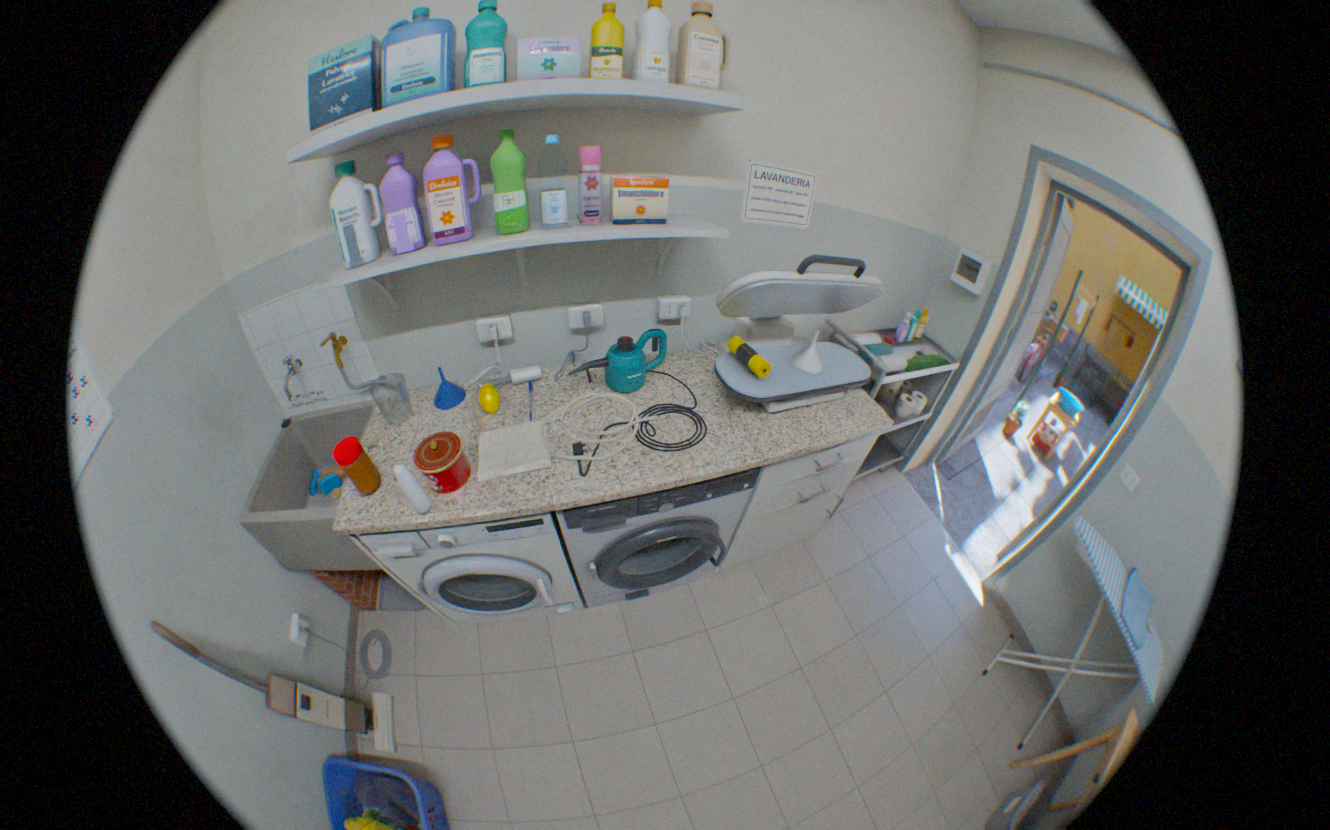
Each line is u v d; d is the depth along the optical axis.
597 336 1.249
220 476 0.516
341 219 0.582
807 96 0.843
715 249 1.160
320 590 0.909
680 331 1.340
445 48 0.426
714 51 0.600
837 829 0.527
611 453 0.907
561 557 1.004
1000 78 0.626
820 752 0.838
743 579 1.510
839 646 1.211
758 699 1.062
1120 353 2.525
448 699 0.942
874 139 0.982
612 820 0.651
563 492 0.812
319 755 0.398
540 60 0.530
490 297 1.033
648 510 0.953
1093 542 0.570
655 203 0.850
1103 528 0.604
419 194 0.753
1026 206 0.855
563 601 1.243
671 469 0.888
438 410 1.006
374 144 0.601
